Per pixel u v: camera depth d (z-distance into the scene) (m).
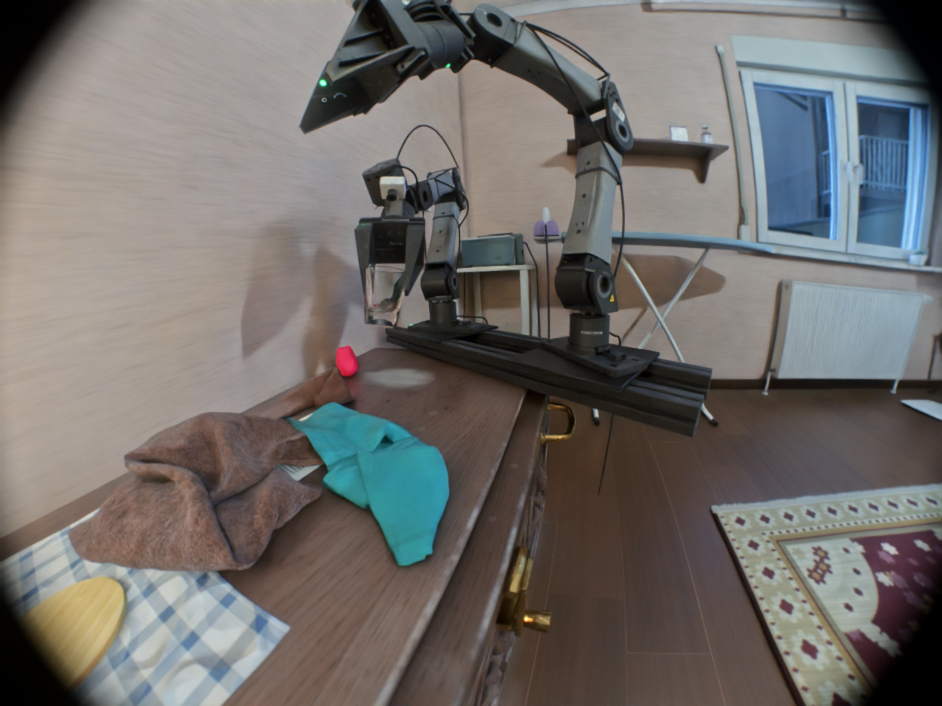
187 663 0.069
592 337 0.407
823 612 0.259
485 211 1.653
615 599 0.487
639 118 1.202
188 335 0.360
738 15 0.742
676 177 1.240
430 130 1.159
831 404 0.973
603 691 0.295
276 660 0.086
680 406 0.275
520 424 0.374
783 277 1.140
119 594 0.084
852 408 0.876
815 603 0.282
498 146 1.511
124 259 0.243
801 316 1.059
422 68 0.222
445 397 0.444
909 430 0.580
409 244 0.385
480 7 0.214
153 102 0.220
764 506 0.591
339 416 0.355
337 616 0.121
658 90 1.101
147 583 0.102
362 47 0.150
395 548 0.172
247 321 0.481
